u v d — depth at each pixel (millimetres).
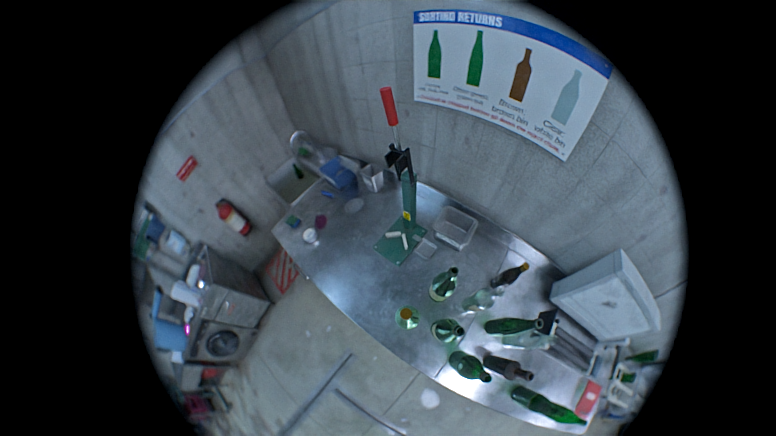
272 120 917
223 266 1020
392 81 470
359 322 686
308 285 1649
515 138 427
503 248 822
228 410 757
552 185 457
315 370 1273
